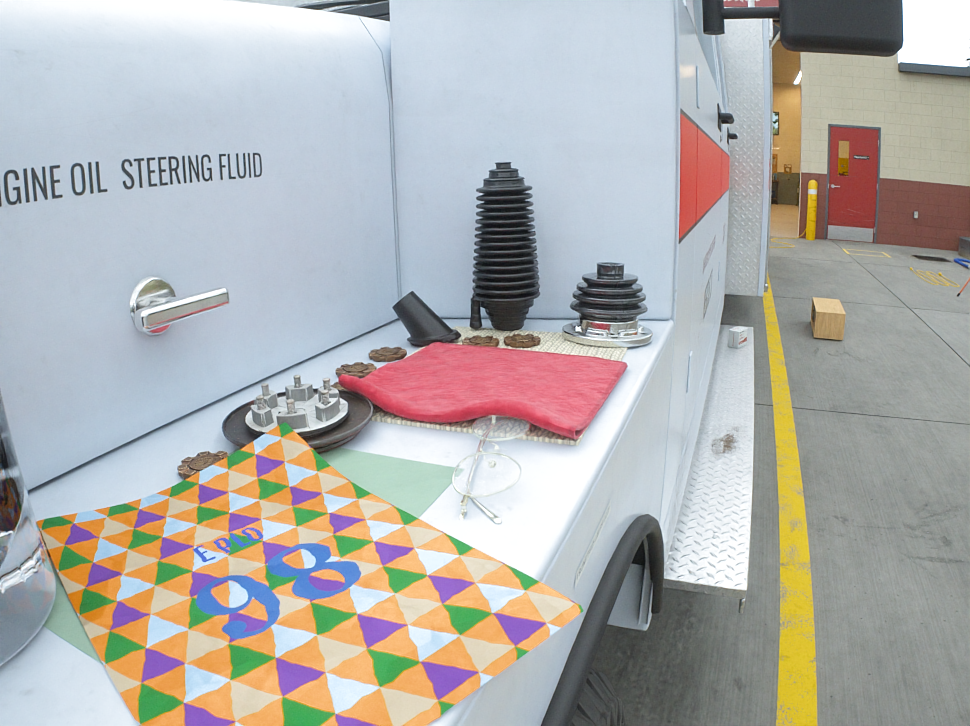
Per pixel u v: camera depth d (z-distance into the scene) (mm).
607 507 457
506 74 730
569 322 792
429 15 721
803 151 10590
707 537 1323
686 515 1418
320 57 630
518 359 609
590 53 708
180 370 499
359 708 217
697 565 1227
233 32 524
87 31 386
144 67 430
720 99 1916
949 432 2674
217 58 500
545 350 664
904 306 5390
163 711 207
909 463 2417
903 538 1898
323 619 268
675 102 715
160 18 454
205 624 261
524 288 716
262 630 259
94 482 394
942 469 2330
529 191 766
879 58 9521
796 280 6703
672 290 781
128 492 383
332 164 664
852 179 10355
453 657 245
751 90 2927
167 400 488
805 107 10349
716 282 2054
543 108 735
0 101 325
